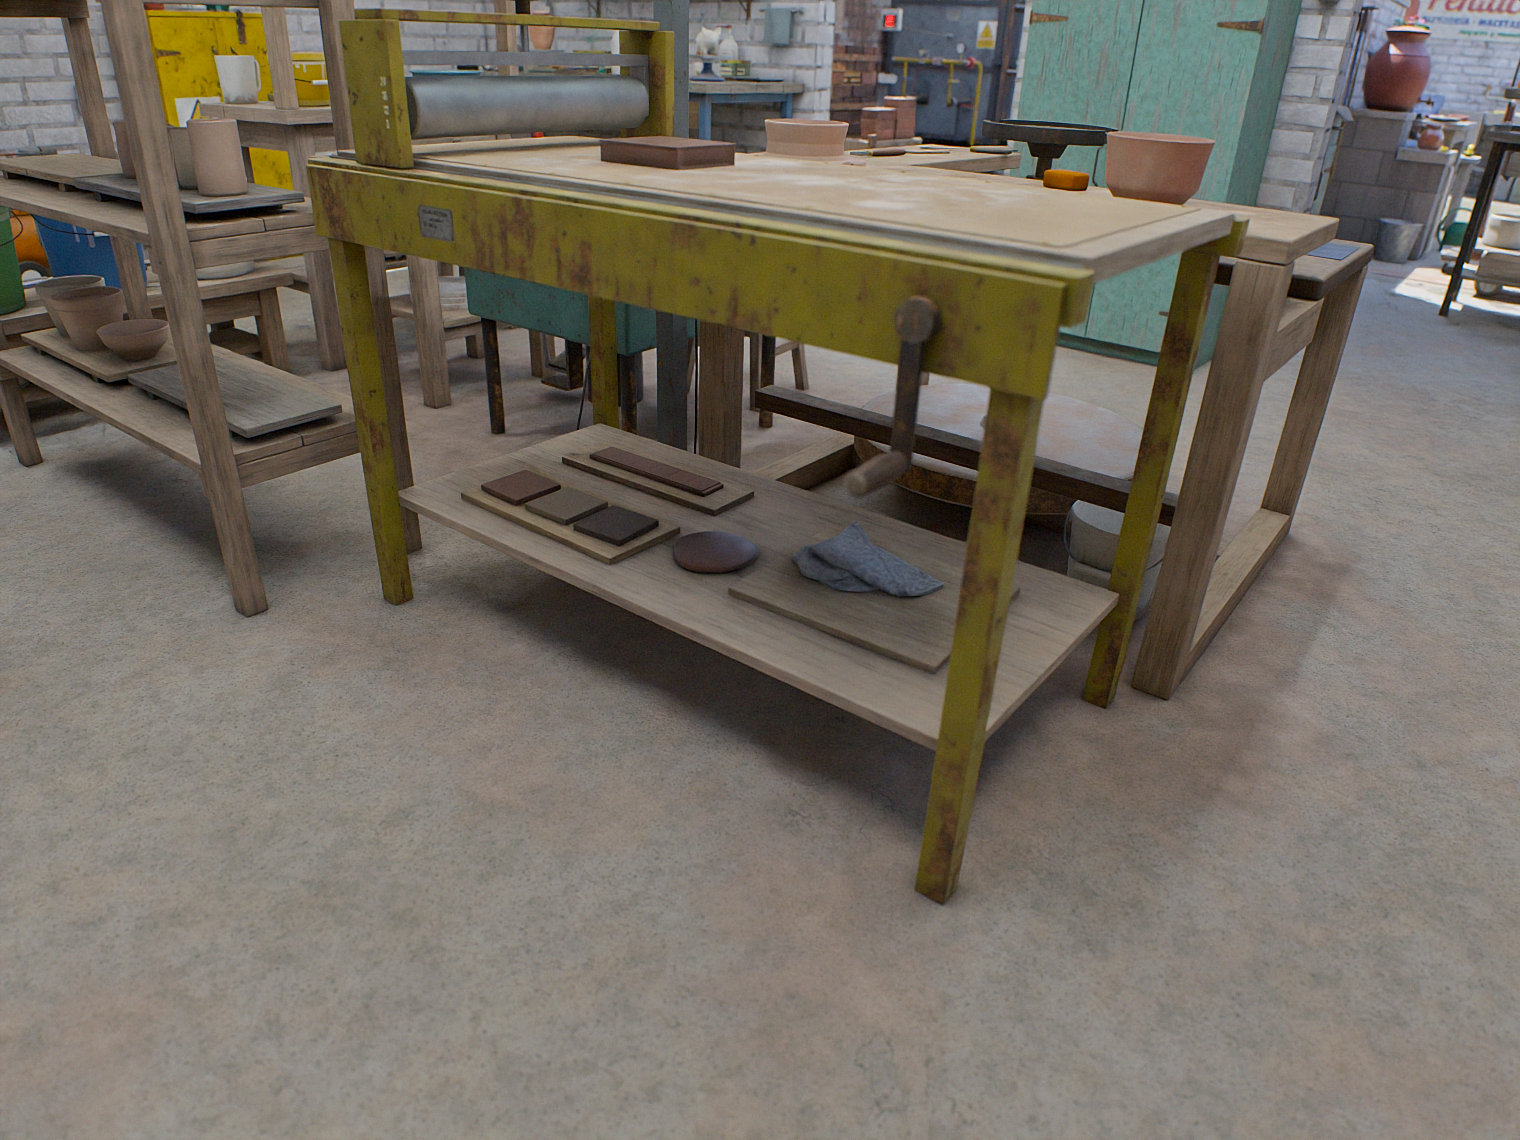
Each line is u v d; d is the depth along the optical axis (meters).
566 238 1.270
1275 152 3.522
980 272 0.945
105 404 2.021
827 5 4.446
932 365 1.013
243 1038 1.081
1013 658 1.428
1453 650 1.920
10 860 1.296
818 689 1.353
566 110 1.676
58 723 1.562
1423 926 1.284
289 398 1.973
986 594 1.084
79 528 2.180
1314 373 2.164
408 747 1.548
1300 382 2.189
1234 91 3.151
